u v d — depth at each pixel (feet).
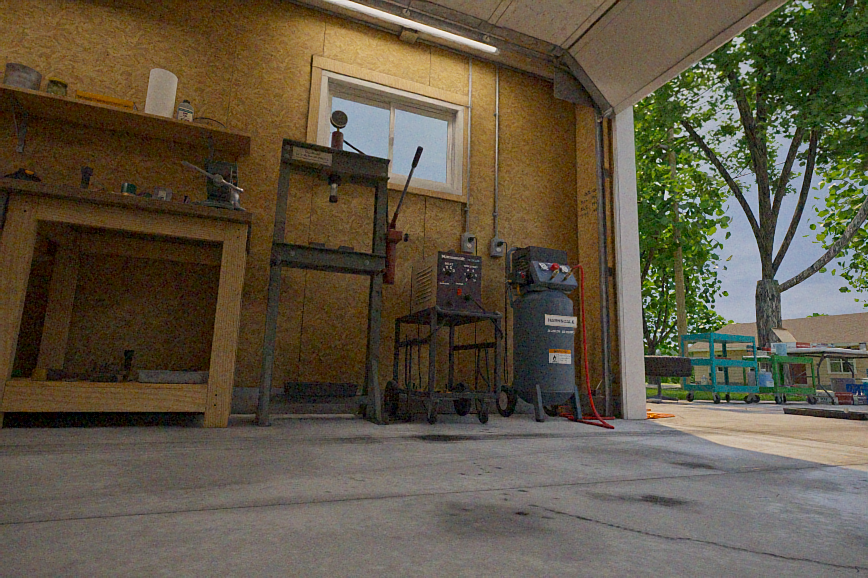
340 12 9.831
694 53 8.540
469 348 8.820
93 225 6.017
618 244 10.081
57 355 7.056
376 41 10.168
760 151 28.701
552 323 8.682
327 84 9.756
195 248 7.982
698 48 8.465
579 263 11.316
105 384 5.813
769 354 20.684
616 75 9.845
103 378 5.909
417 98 10.314
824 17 25.196
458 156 10.492
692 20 8.229
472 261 8.158
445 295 7.869
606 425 7.594
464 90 10.843
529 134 11.368
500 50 10.544
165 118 7.628
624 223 10.226
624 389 9.571
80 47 8.010
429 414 7.383
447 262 7.973
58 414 7.162
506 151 11.038
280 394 7.598
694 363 18.689
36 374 5.669
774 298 31.692
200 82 8.666
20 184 5.647
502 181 10.871
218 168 6.338
